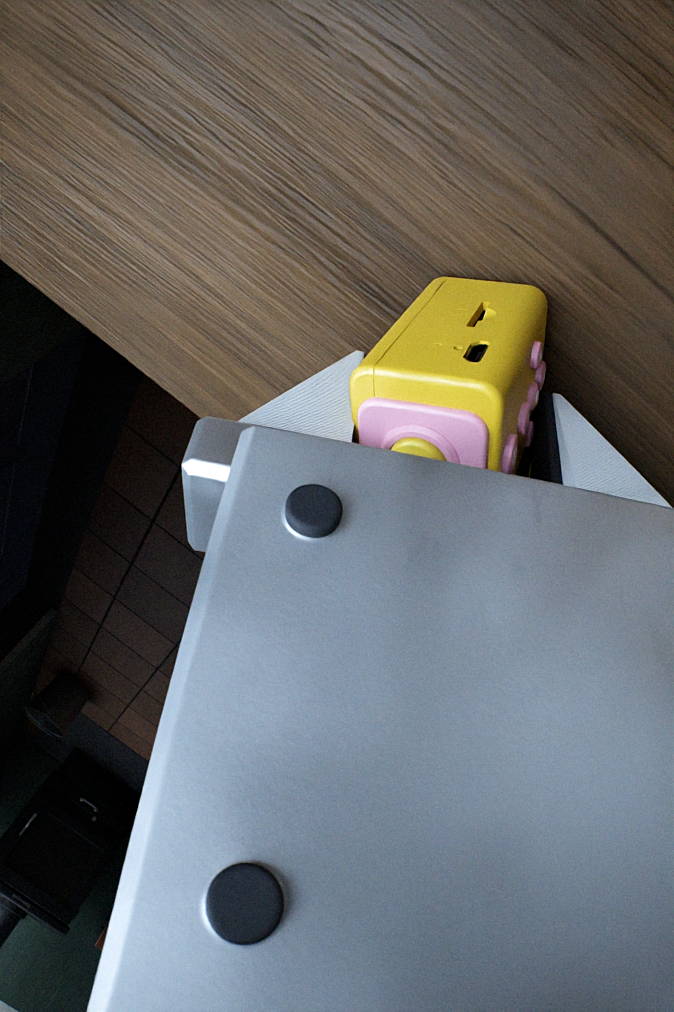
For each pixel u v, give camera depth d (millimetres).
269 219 140
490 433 99
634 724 60
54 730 2532
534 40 99
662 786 57
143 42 124
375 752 55
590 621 67
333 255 140
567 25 96
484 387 95
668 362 125
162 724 55
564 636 65
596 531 74
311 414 108
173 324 170
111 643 2142
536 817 54
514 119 108
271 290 152
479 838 52
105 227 158
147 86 130
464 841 52
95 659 2296
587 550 72
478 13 99
